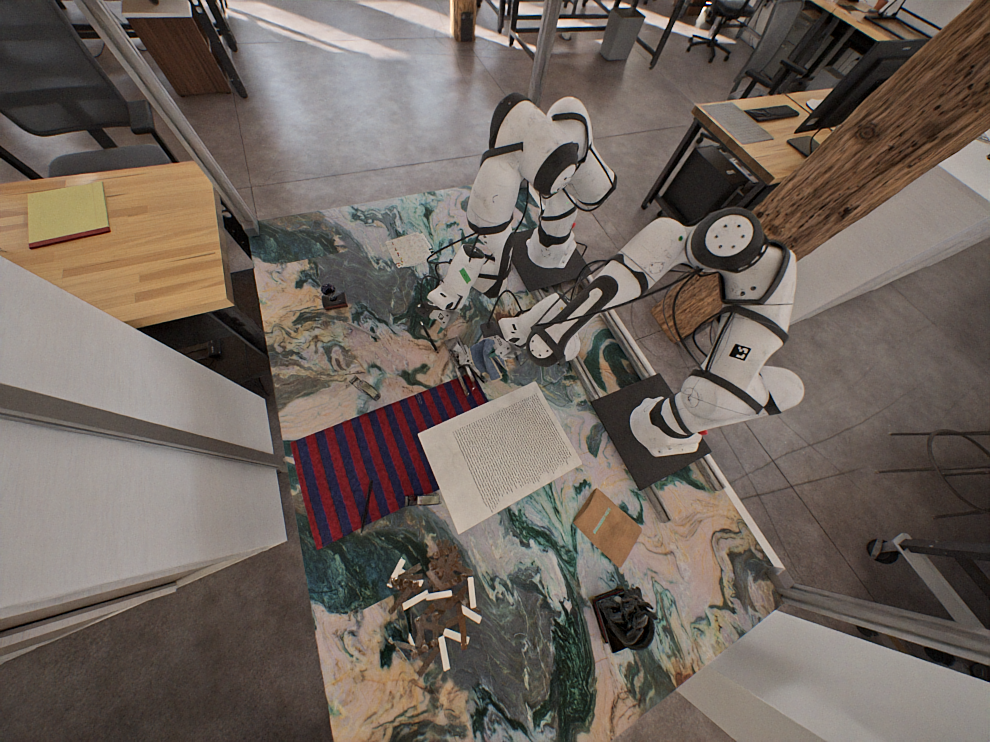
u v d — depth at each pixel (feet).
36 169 6.785
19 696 3.614
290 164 7.815
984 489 6.361
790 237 4.441
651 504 2.931
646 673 2.424
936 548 4.698
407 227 4.064
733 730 2.932
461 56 11.178
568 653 2.416
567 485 2.946
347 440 2.858
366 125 8.846
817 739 2.141
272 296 3.398
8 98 4.410
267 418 4.961
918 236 4.659
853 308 8.156
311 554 2.478
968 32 2.798
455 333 3.487
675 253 2.071
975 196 4.132
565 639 2.451
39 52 4.261
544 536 2.739
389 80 9.955
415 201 4.283
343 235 3.877
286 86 9.149
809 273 5.965
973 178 4.270
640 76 12.271
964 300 8.873
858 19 10.673
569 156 1.987
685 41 14.334
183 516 2.837
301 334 3.254
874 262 5.150
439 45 11.317
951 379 7.528
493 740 2.164
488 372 3.228
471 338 3.486
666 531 2.882
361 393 3.071
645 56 13.111
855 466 6.217
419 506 2.716
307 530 2.542
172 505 2.765
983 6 2.702
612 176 2.820
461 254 2.773
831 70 12.433
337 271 3.640
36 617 2.554
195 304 3.289
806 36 11.868
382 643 2.306
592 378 3.463
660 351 6.808
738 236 1.716
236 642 4.032
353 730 2.100
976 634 1.760
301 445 2.792
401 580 2.452
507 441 3.034
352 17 11.390
